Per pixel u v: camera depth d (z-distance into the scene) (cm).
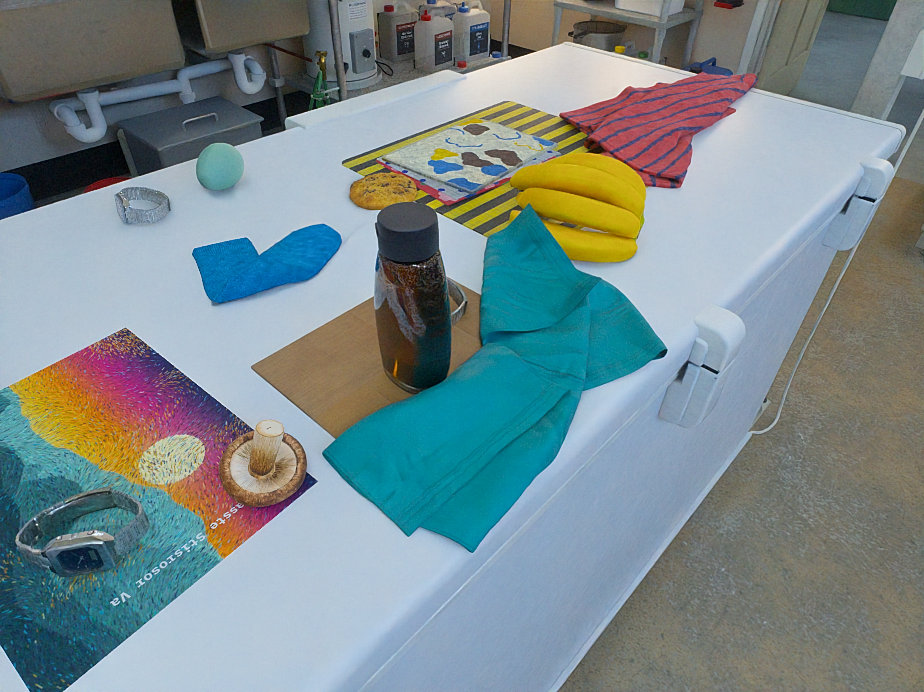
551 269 70.7
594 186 70.9
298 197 84.1
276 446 44.4
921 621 129.1
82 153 266.4
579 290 63.4
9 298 65.3
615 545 93.2
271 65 300.5
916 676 120.7
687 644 124.6
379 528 44.9
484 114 109.0
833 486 155.4
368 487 47.1
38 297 65.6
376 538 44.3
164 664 37.4
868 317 210.0
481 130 101.3
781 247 77.3
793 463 160.8
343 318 63.2
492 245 73.0
